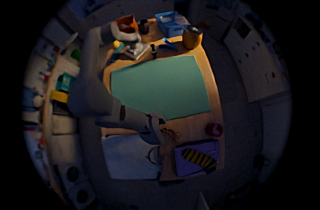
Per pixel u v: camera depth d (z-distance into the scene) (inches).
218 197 35.44
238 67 51.87
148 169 15.01
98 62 70.33
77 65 75.78
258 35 19.63
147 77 20.79
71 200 20.30
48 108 30.71
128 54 22.49
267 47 17.37
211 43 59.84
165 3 50.77
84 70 4.75
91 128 58.57
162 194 43.32
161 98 19.44
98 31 6.35
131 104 20.03
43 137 23.66
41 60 27.50
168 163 16.79
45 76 29.40
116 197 45.13
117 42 23.42
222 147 15.75
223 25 41.98
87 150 55.69
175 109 18.64
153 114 11.48
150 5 52.67
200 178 42.83
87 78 4.79
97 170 51.56
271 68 19.58
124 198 44.61
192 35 15.95
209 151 14.25
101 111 5.24
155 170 14.96
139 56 22.19
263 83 28.53
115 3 43.00
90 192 42.67
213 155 13.78
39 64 26.33
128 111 8.67
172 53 21.49
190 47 19.72
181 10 65.08
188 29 15.72
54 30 26.14
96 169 51.80
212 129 14.22
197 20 60.92
